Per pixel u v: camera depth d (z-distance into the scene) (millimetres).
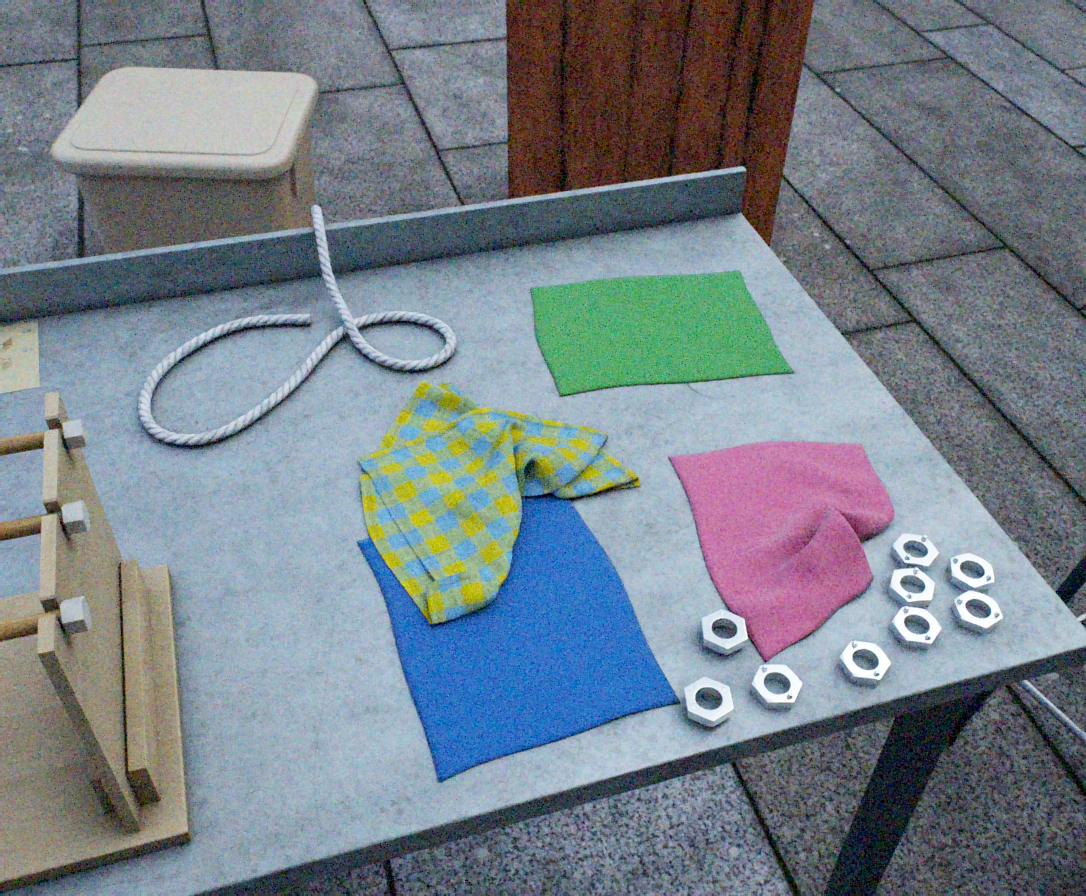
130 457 1066
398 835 789
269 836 785
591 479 1054
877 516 1018
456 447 1083
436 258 1337
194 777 818
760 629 928
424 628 923
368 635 917
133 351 1186
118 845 762
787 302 1287
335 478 1053
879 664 897
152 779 769
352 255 1298
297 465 1064
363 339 1197
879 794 1201
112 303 1244
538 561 981
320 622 926
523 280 1306
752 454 1091
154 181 2046
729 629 932
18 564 964
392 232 1294
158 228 2121
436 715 861
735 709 874
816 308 1280
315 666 893
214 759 829
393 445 1087
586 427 1107
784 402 1154
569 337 1225
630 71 2123
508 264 1330
